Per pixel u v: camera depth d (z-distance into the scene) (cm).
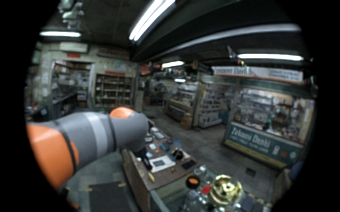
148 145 103.7
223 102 553.5
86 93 413.2
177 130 370.6
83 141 13.5
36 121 113.9
